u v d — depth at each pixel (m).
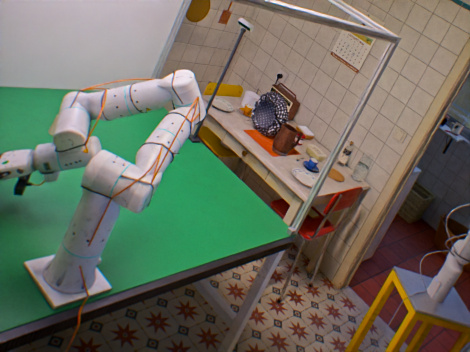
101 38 2.952
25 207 2.049
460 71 3.585
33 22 2.638
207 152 3.077
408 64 3.800
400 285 2.940
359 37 4.011
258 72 4.538
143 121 3.041
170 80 1.968
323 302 3.807
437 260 5.241
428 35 3.729
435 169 5.877
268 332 3.298
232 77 4.693
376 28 2.547
